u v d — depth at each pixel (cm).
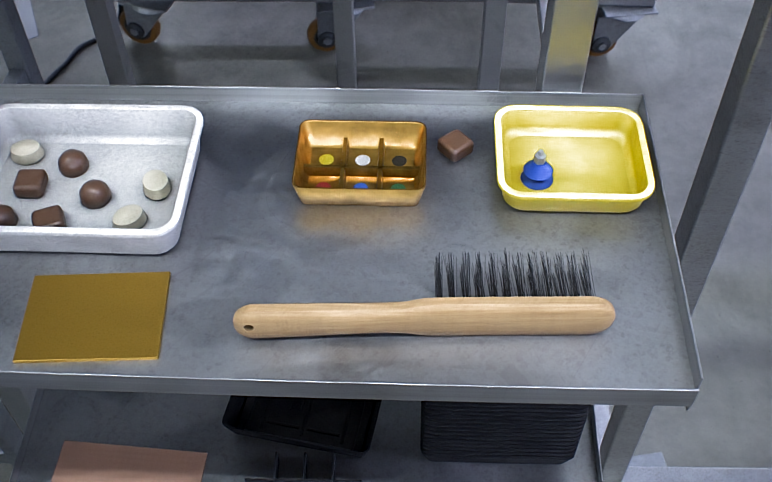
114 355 72.5
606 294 76.4
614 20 233.2
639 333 73.9
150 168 85.7
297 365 72.3
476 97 90.8
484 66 180.9
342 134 86.8
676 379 71.1
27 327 74.3
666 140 222.6
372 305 71.9
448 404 96.0
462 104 91.5
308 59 243.1
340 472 107.4
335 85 236.3
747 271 196.6
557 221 81.6
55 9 258.8
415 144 87.1
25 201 83.2
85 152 87.2
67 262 79.1
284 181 85.0
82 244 78.1
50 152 87.2
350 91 90.8
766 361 182.0
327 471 107.5
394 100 91.4
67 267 78.7
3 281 77.8
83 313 75.1
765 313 189.5
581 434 110.2
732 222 205.6
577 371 71.7
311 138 87.1
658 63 241.2
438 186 84.5
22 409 142.6
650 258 78.9
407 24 252.5
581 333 73.4
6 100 92.7
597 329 72.9
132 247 78.2
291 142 88.3
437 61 242.2
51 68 242.0
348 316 71.6
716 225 96.0
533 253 79.3
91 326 74.3
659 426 173.0
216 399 113.7
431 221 81.8
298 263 78.8
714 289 193.6
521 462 107.0
